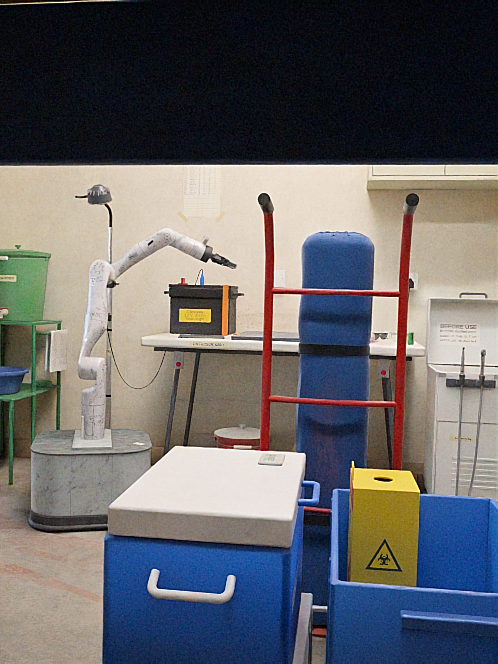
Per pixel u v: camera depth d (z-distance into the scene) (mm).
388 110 135
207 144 141
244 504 1081
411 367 3362
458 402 2847
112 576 1062
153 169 3500
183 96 141
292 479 1238
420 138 135
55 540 2462
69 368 3624
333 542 1144
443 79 133
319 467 1811
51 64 145
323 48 136
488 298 3291
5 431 3697
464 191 3281
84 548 2392
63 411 3642
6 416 3691
